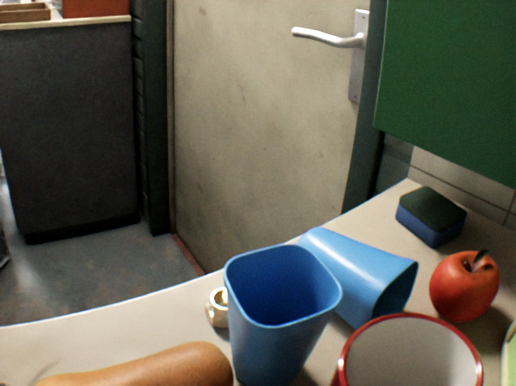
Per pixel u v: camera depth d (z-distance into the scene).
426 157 0.426
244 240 0.999
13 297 1.020
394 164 0.480
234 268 0.215
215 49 1.098
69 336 0.225
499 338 0.186
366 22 0.622
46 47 1.264
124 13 1.397
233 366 0.201
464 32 0.292
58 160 1.325
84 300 1.068
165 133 1.407
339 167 0.685
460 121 0.294
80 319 0.244
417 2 0.335
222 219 1.109
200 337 0.236
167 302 0.272
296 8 0.788
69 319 0.242
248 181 0.972
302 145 0.782
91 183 1.398
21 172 1.260
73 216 1.374
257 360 0.173
